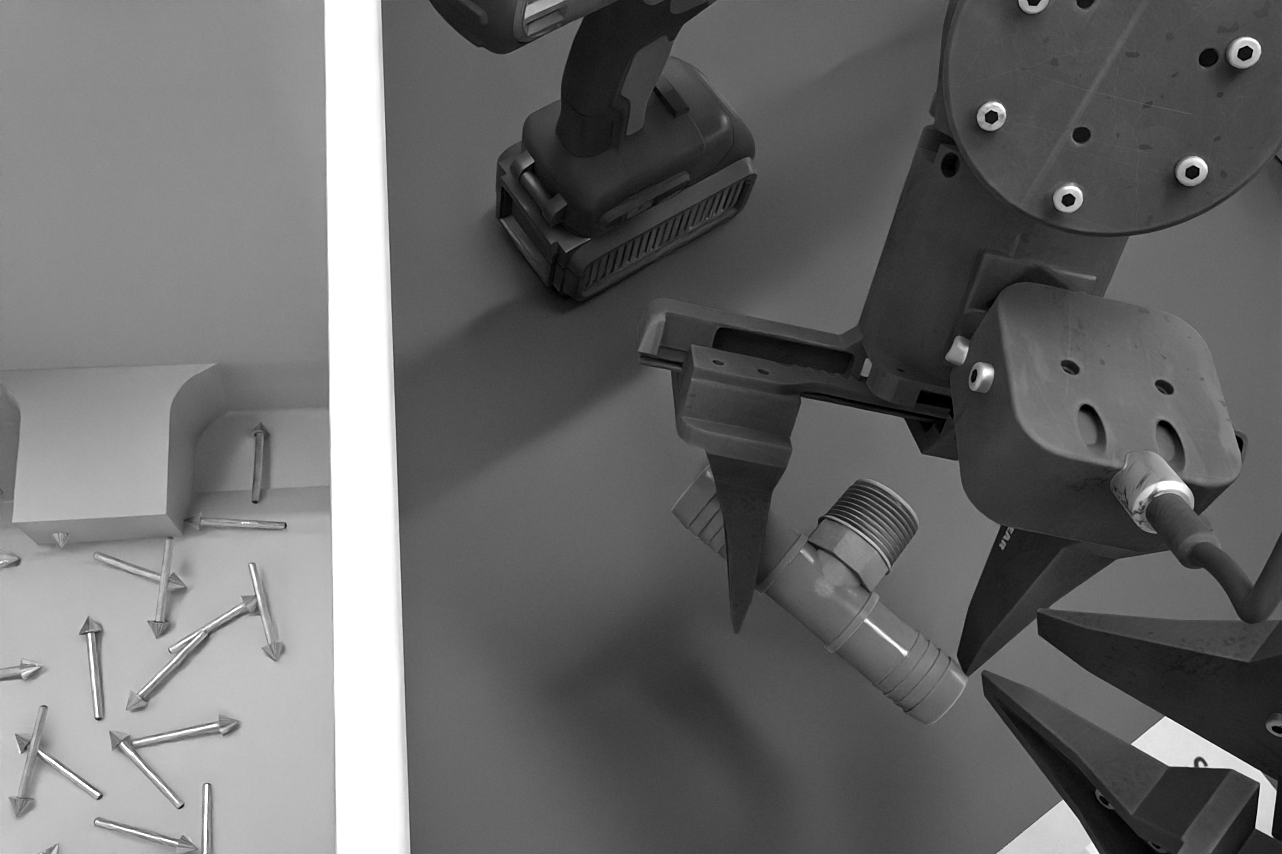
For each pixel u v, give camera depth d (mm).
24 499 420
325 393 479
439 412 499
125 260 380
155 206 357
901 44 601
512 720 457
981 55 218
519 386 508
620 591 481
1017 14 214
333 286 142
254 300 410
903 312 305
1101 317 250
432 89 557
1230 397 548
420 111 552
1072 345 243
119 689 426
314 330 433
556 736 457
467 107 556
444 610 469
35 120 317
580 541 486
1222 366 554
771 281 542
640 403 512
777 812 457
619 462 501
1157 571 512
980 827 464
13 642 427
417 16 571
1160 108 213
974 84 220
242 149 337
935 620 492
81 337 420
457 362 509
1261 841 264
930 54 601
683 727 464
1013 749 477
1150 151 216
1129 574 510
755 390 306
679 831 450
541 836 443
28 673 419
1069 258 286
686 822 451
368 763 123
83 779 411
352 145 150
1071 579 343
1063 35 213
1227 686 305
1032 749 317
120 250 375
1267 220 588
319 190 354
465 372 507
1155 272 569
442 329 513
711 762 460
